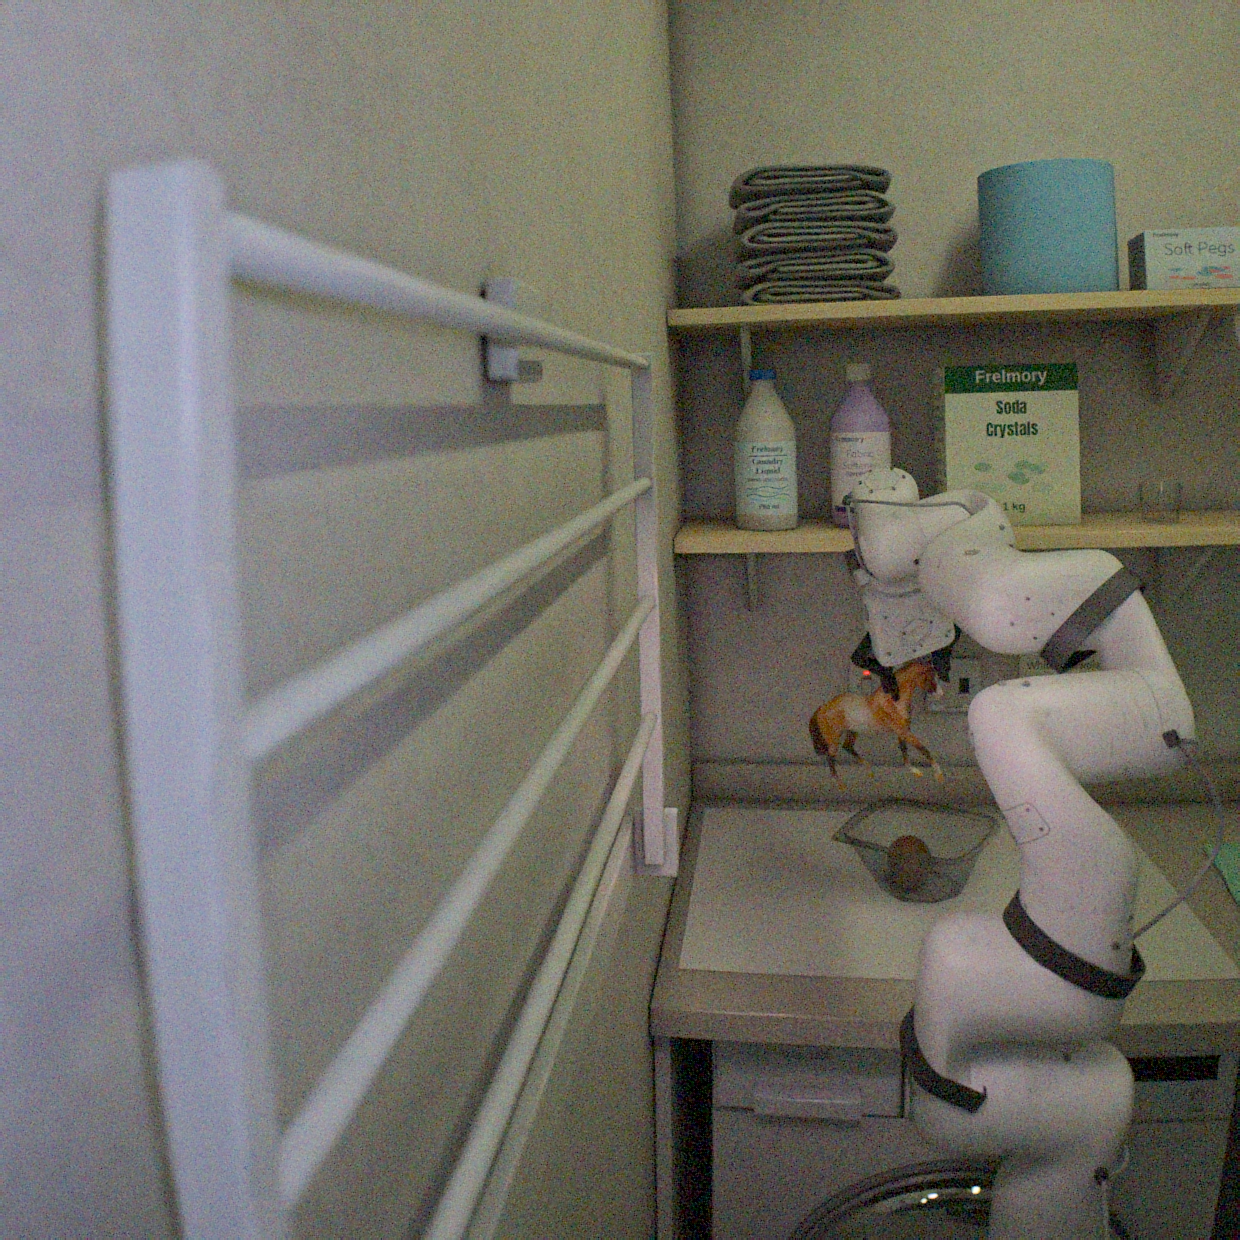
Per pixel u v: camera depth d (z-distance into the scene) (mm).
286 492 298
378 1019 260
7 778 180
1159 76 1525
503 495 543
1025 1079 727
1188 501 1530
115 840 211
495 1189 450
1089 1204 702
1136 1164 1037
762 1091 1107
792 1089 1106
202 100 256
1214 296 1300
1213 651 1524
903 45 1608
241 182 276
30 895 183
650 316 1261
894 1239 911
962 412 1447
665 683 1319
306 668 307
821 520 1607
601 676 616
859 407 1484
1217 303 1300
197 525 175
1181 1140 1026
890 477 1158
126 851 214
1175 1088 1025
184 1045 178
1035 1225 713
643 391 874
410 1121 371
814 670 1655
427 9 437
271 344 292
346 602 338
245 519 274
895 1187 1073
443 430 446
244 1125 176
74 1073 190
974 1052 753
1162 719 730
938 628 1221
